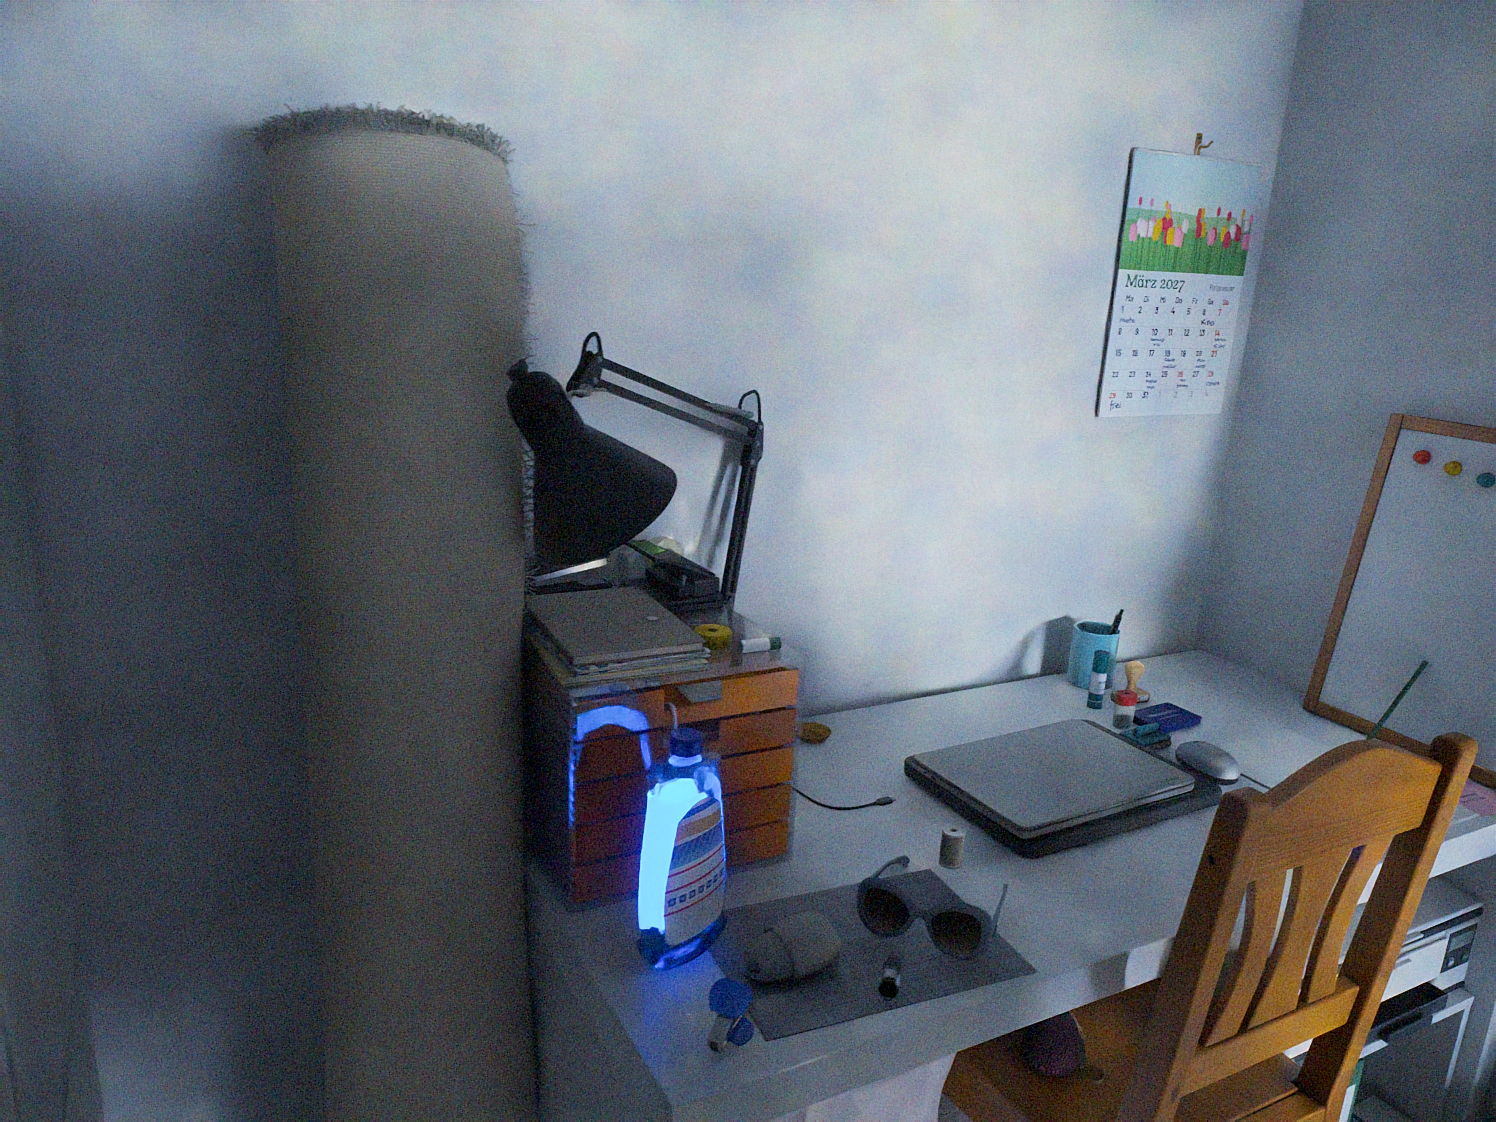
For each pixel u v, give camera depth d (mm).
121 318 1162
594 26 1312
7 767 779
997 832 1369
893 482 1700
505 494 1165
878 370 1633
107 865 1300
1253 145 1875
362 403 1071
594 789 1149
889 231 1579
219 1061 1429
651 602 1302
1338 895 1200
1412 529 1718
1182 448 1988
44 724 1024
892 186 1562
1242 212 1888
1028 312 1738
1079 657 1880
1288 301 1913
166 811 1315
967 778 1442
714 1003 991
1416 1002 1614
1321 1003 1261
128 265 1153
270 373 1244
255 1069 1455
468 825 1146
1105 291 1803
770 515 1609
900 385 1658
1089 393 1845
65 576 1200
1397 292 1746
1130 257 1794
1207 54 1774
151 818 1309
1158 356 1883
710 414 1520
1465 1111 1697
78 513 1191
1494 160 1607
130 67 1110
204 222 1175
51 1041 871
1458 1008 1648
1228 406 2017
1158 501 1994
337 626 1102
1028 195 1679
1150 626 2074
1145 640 2078
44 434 1157
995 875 1298
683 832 1061
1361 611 1779
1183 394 1936
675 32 1360
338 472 1082
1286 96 1881
